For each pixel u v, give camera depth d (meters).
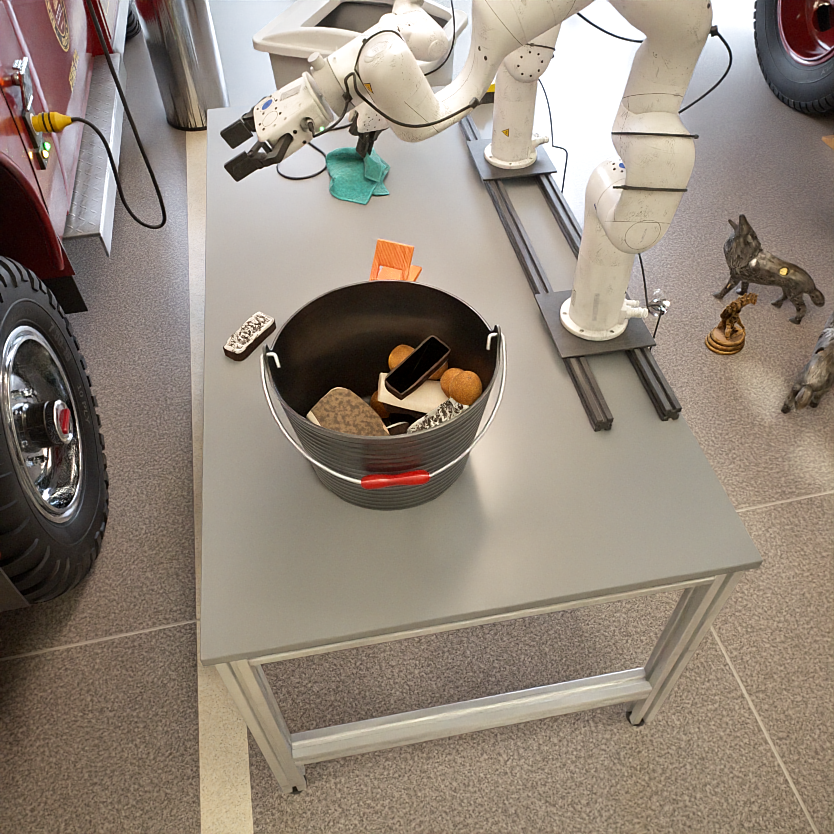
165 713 1.670
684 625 1.272
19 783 1.578
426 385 1.194
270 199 1.748
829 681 1.694
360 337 1.236
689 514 1.151
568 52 3.904
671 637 1.357
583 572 1.087
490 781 1.566
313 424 0.986
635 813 1.521
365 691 1.696
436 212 1.702
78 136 2.458
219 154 1.888
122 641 1.785
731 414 2.229
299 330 1.154
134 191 3.090
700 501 1.166
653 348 2.421
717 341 2.382
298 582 1.084
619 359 1.377
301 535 1.137
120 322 2.549
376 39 0.984
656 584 1.089
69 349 1.928
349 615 1.049
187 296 2.635
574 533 1.131
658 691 1.512
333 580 1.085
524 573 1.088
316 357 1.204
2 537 1.420
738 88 3.606
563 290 1.511
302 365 1.179
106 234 2.230
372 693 1.693
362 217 1.693
